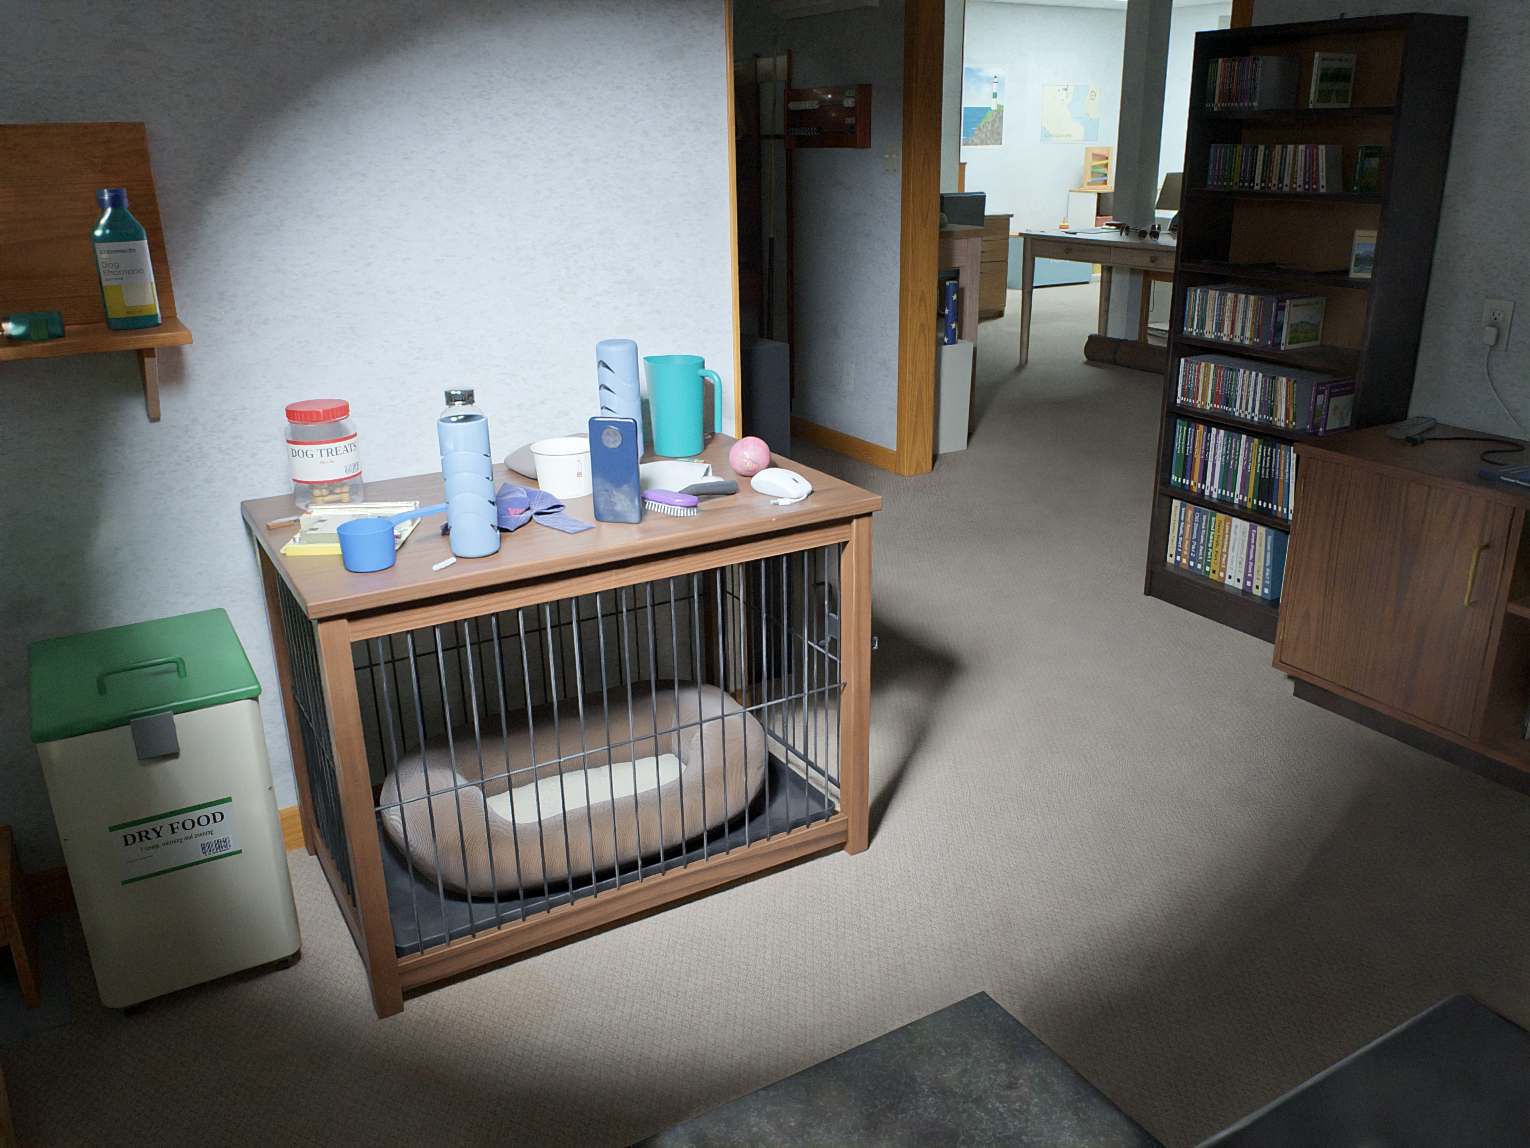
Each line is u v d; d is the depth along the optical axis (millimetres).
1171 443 3426
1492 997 1893
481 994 1942
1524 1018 1846
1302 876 2215
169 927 1856
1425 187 2759
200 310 2008
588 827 2118
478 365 2274
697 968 1997
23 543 1972
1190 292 3292
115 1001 1848
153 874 1820
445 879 2044
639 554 1869
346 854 1998
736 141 5495
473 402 1741
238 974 1994
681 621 2666
